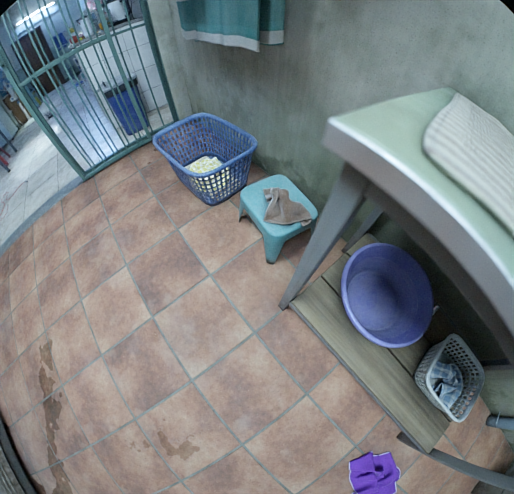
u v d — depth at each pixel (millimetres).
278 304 779
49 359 642
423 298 491
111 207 1004
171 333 728
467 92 219
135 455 511
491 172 102
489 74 154
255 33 383
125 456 503
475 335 499
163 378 654
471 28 112
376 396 459
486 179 95
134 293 795
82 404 577
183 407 612
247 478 497
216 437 568
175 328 737
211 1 362
